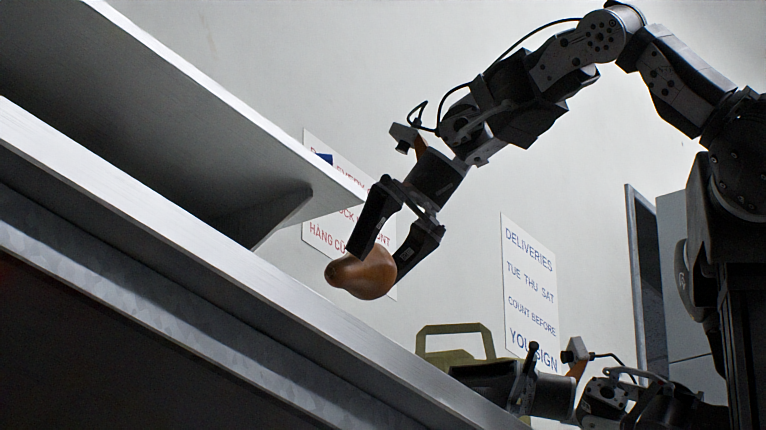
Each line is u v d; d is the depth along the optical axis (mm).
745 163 2050
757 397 2098
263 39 3077
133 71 2375
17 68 2368
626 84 4406
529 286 3685
